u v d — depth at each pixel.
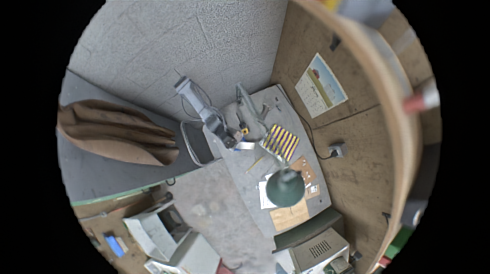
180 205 1.449
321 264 0.286
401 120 0.059
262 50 0.636
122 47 0.183
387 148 0.215
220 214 1.429
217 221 1.411
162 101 0.643
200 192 1.481
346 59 0.271
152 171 0.459
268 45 0.606
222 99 1.053
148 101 0.557
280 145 0.790
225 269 1.120
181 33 0.317
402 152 0.059
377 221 0.220
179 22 0.264
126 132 0.294
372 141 0.288
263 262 1.247
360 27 0.079
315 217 0.750
